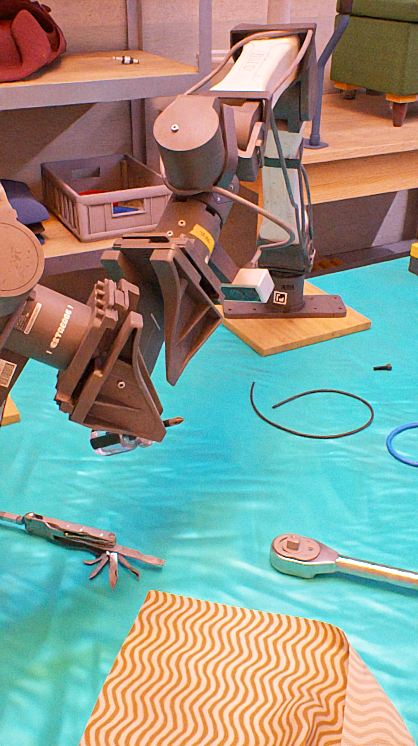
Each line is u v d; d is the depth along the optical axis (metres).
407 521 0.803
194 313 0.678
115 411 0.612
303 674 0.633
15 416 0.959
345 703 0.592
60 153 2.314
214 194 0.689
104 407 0.608
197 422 0.967
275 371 1.083
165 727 0.590
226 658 0.647
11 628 0.677
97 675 0.634
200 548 0.766
